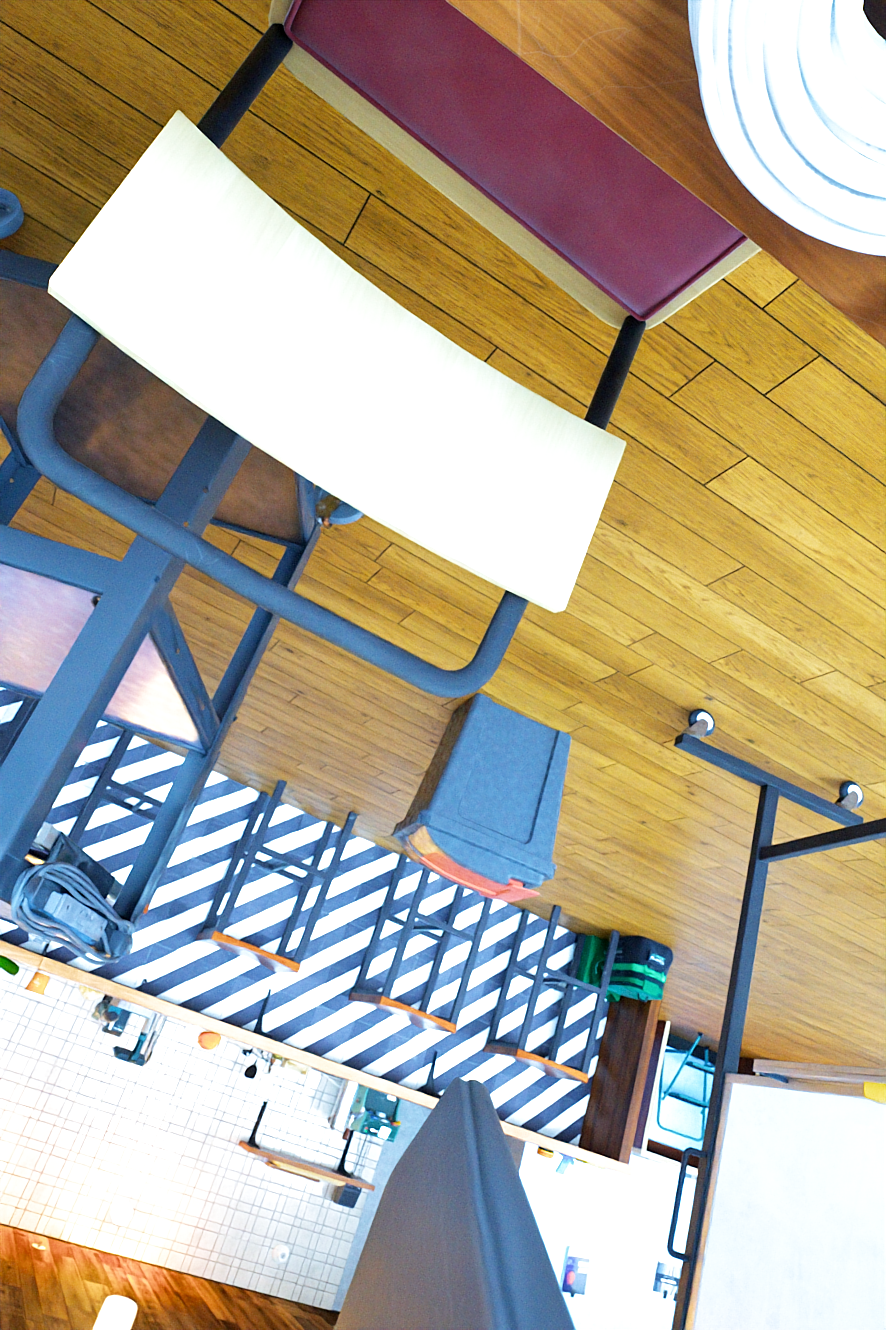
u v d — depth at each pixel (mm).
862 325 414
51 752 1013
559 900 4389
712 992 5169
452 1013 4056
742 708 2239
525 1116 4443
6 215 1447
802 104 290
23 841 993
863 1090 1593
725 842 3060
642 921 4268
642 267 732
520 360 1474
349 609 2415
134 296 566
